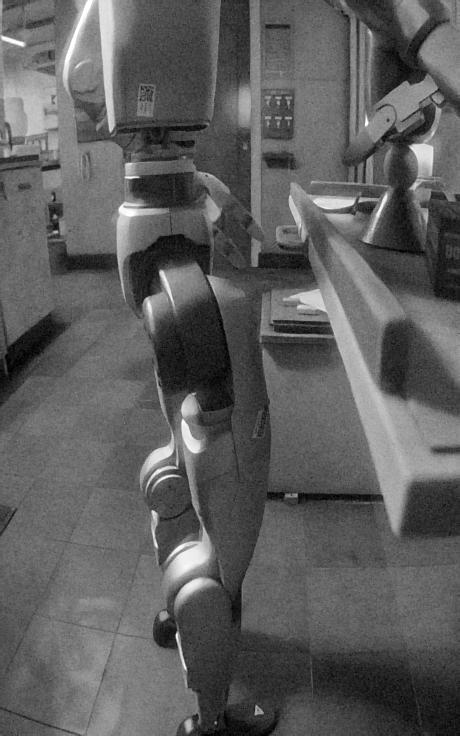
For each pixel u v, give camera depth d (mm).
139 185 467
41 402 1809
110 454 1492
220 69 3299
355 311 211
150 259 466
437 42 255
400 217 404
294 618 932
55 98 4858
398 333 158
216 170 3586
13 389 1914
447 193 509
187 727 673
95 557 1093
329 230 329
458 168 1326
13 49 4782
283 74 3222
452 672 763
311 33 3081
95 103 581
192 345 408
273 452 1235
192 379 420
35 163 2155
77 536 1155
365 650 844
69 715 725
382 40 296
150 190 466
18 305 2089
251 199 3607
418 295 275
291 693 777
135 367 2092
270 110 3317
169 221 458
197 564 543
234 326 419
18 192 2016
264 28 3100
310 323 1104
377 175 2491
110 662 837
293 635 894
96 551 1111
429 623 878
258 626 919
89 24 527
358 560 1066
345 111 3258
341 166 3412
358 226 532
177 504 745
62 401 1815
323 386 1151
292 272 3608
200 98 421
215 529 502
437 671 773
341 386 1145
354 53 3040
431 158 748
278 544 1133
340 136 3332
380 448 157
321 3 2985
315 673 811
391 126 306
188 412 482
